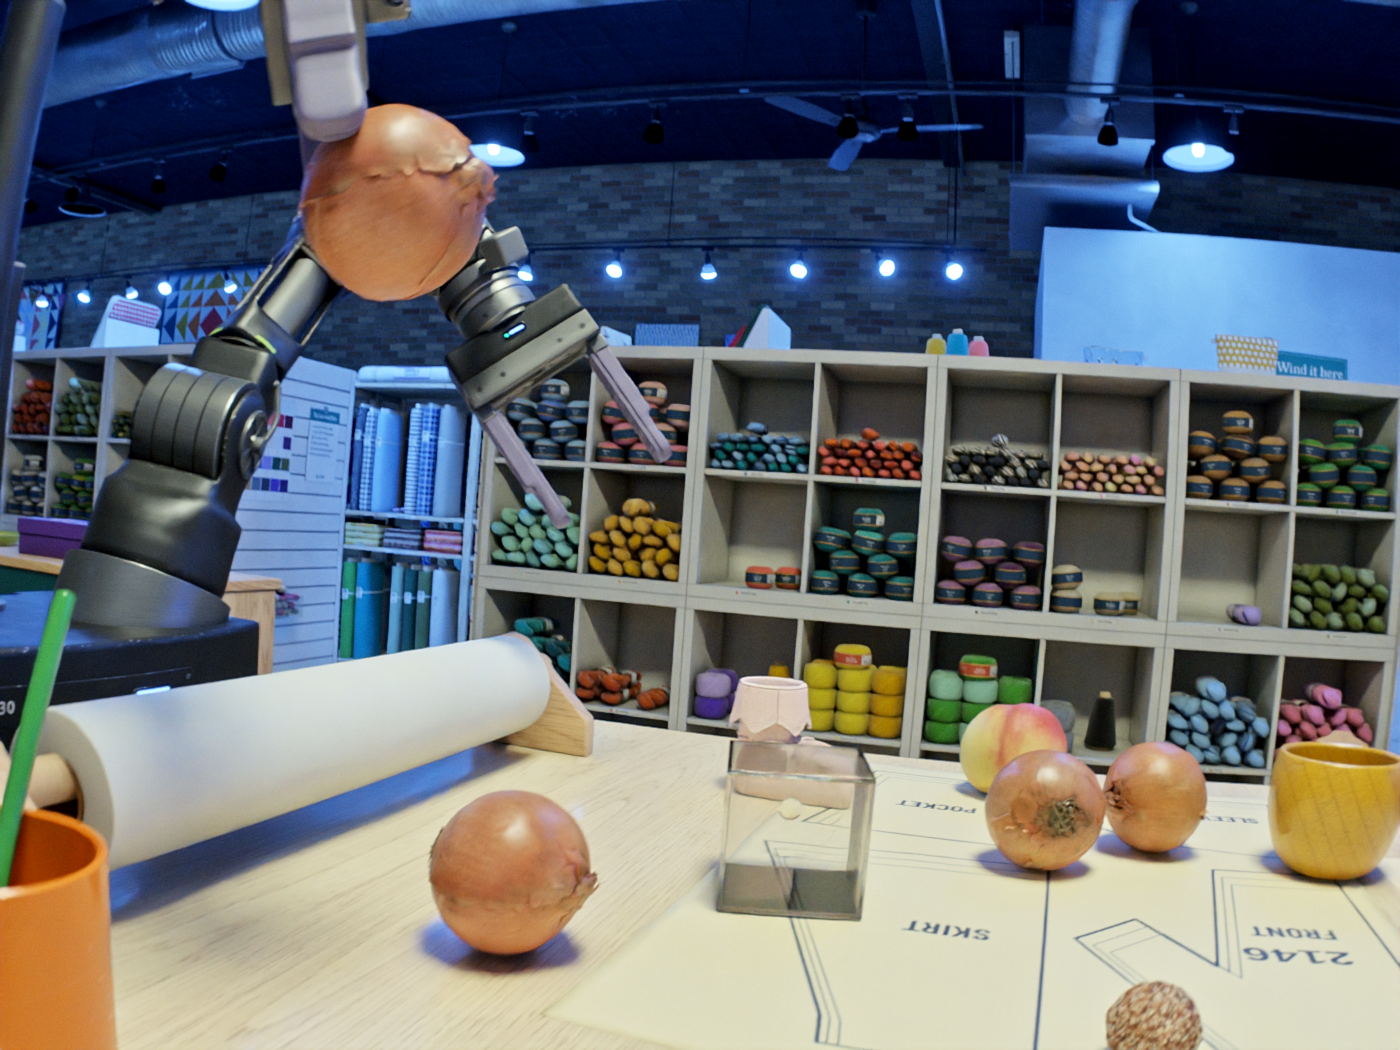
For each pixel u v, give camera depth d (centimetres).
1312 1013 38.5
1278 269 551.4
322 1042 34.2
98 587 77.0
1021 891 56.9
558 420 347.0
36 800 38.3
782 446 325.4
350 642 602.7
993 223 817.4
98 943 24.4
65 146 857.5
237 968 39.1
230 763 47.1
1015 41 576.4
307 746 53.1
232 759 47.3
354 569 603.0
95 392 398.1
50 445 402.5
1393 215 719.0
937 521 305.7
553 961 44.4
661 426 333.1
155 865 49.0
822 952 47.4
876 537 313.7
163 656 74.0
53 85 512.6
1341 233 732.8
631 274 905.8
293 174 965.6
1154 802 61.5
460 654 73.8
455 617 597.5
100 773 39.7
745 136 821.7
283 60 43.0
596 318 913.8
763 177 874.2
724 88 726.2
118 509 80.6
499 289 78.4
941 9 546.5
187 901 45.1
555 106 490.5
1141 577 323.4
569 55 682.6
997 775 62.1
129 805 40.4
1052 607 316.6
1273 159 716.0
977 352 361.0
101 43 489.6
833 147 829.6
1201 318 565.0
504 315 78.2
